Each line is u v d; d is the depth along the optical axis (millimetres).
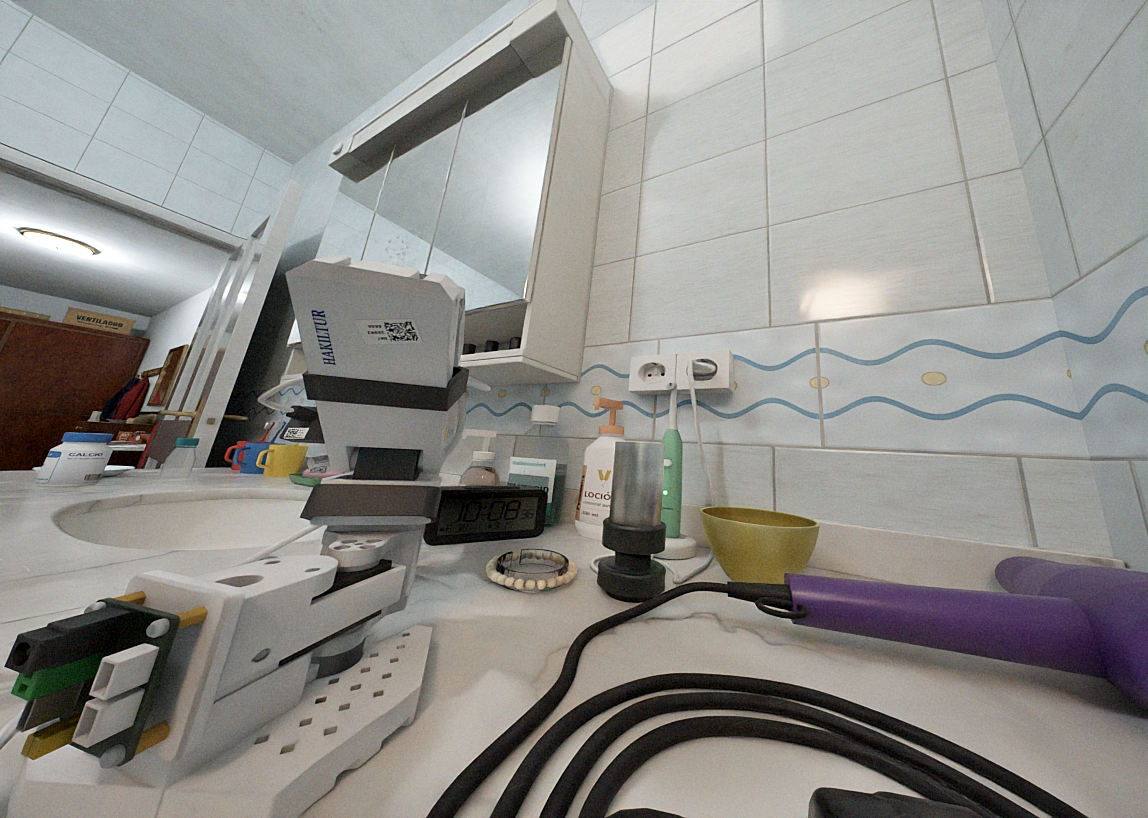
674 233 568
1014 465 323
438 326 139
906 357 381
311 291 123
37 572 250
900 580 327
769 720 141
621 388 540
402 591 186
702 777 120
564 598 255
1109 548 285
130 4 1140
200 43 1245
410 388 156
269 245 1084
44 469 559
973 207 387
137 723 87
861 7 513
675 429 420
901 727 143
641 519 266
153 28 1206
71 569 258
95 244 2715
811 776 123
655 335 536
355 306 129
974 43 429
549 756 122
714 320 497
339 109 1469
